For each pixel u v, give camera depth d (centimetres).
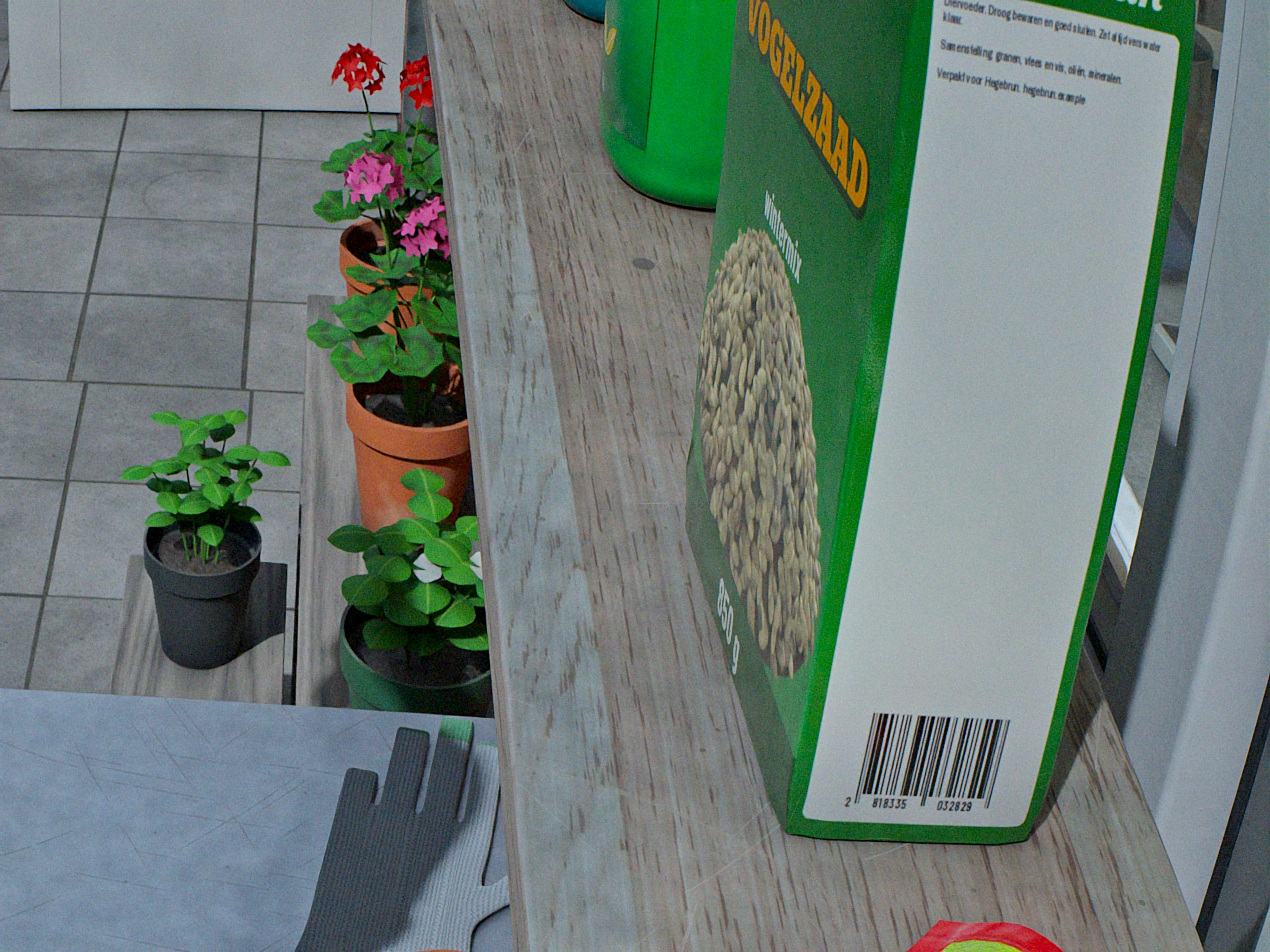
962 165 34.3
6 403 334.1
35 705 122.5
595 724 45.8
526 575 50.1
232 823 114.8
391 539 149.7
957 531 38.5
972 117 33.8
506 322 59.7
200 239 379.0
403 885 110.2
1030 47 32.9
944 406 37.0
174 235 380.2
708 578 49.1
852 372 37.4
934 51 33.2
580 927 41.0
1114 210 34.5
